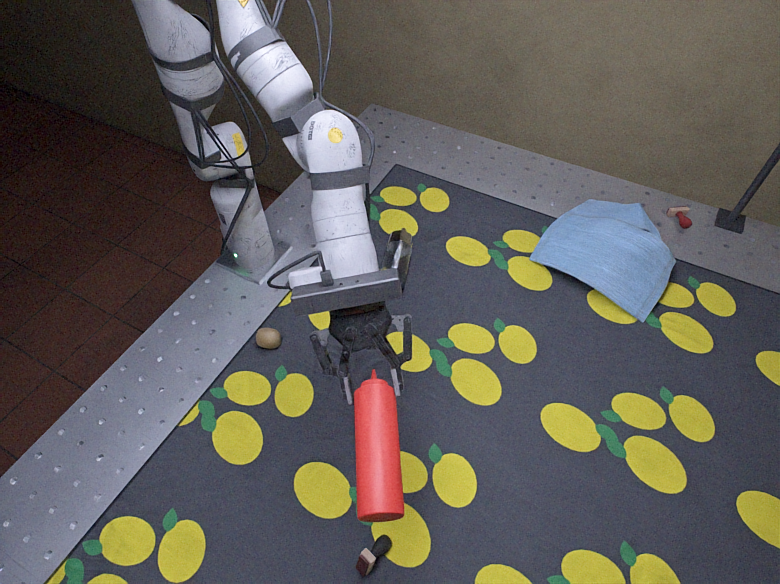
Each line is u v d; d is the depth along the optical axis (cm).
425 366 101.5
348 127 61.4
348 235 63.4
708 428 92.8
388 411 65.2
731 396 96.6
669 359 101.6
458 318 108.4
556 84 152.6
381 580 78.8
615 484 87.1
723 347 103.1
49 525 84.5
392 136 147.5
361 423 64.5
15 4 261.6
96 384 100.2
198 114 79.1
